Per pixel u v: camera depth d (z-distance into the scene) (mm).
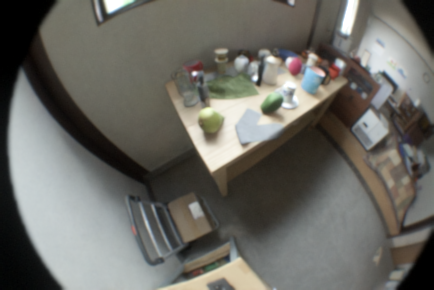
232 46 629
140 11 240
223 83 509
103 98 398
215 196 1056
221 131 413
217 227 879
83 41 151
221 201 1032
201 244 821
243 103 486
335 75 632
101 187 412
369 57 1567
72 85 223
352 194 963
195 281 230
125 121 574
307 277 563
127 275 200
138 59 403
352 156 1065
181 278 480
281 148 1314
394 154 598
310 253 711
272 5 471
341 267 511
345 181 1063
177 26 391
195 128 420
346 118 1098
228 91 502
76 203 199
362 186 990
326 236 775
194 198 803
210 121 352
